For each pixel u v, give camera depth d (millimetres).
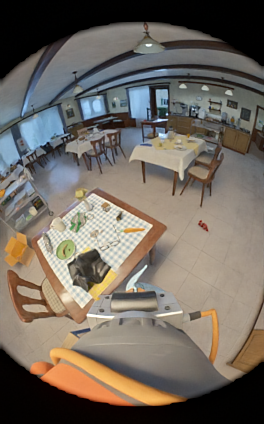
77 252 723
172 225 1697
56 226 770
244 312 798
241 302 891
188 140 1911
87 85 3093
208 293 1063
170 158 1569
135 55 1045
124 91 4935
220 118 3402
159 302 122
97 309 108
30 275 1272
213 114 3473
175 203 1970
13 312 821
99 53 872
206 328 812
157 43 360
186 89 3348
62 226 811
